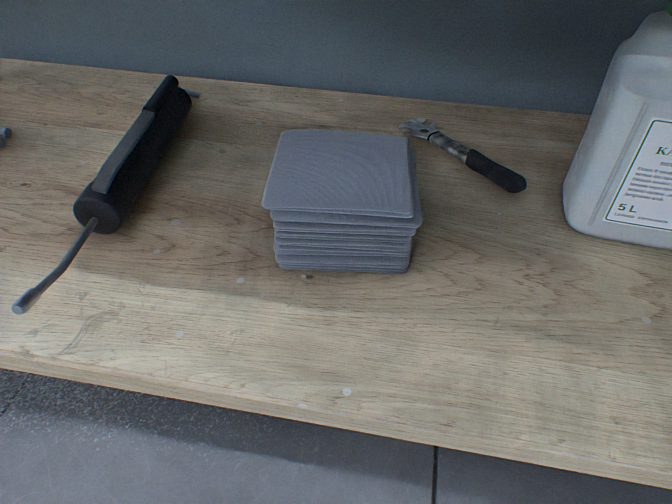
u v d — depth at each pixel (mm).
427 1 850
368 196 561
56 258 635
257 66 984
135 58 1021
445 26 871
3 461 677
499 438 473
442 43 891
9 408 731
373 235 584
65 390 749
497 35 866
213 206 710
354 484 658
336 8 884
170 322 565
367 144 634
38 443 694
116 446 692
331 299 591
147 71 1036
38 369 542
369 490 653
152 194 728
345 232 573
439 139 806
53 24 1004
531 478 666
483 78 920
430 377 518
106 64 1043
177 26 960
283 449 690
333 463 677
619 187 609
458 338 553
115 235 666
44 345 543
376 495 649
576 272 625
